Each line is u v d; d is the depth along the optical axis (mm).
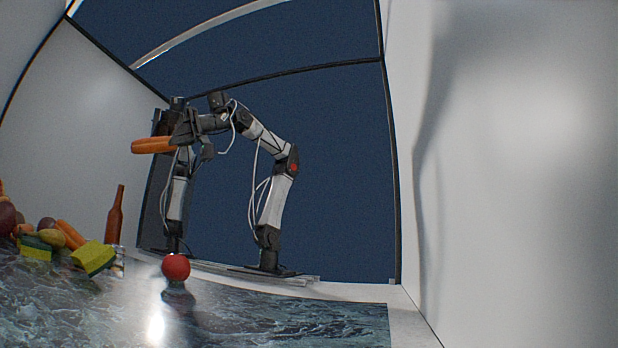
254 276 646
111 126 919
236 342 183
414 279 405
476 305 118
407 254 542
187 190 4905
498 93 92
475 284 126
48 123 549
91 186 807
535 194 68
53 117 572
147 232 3715
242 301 360
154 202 3954
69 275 202
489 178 115
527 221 73
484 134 117
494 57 87
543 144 60
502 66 82
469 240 146
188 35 840
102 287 222
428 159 292
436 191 254
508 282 83
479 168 129
